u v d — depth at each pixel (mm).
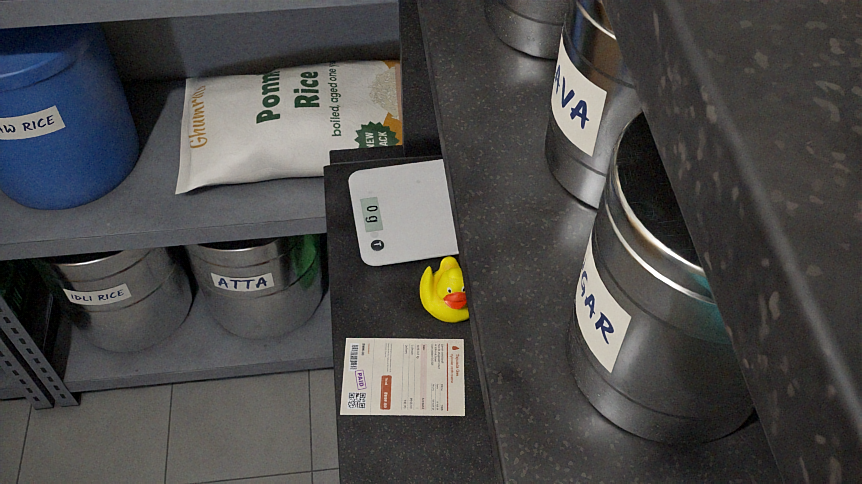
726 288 157
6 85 1210
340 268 1138
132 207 1447
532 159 636
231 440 1799
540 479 486
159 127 1563
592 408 513
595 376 490
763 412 146
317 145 1423
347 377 1039
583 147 571
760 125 152
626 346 445
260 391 1869
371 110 1445
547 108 669
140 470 1758
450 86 683
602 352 468
